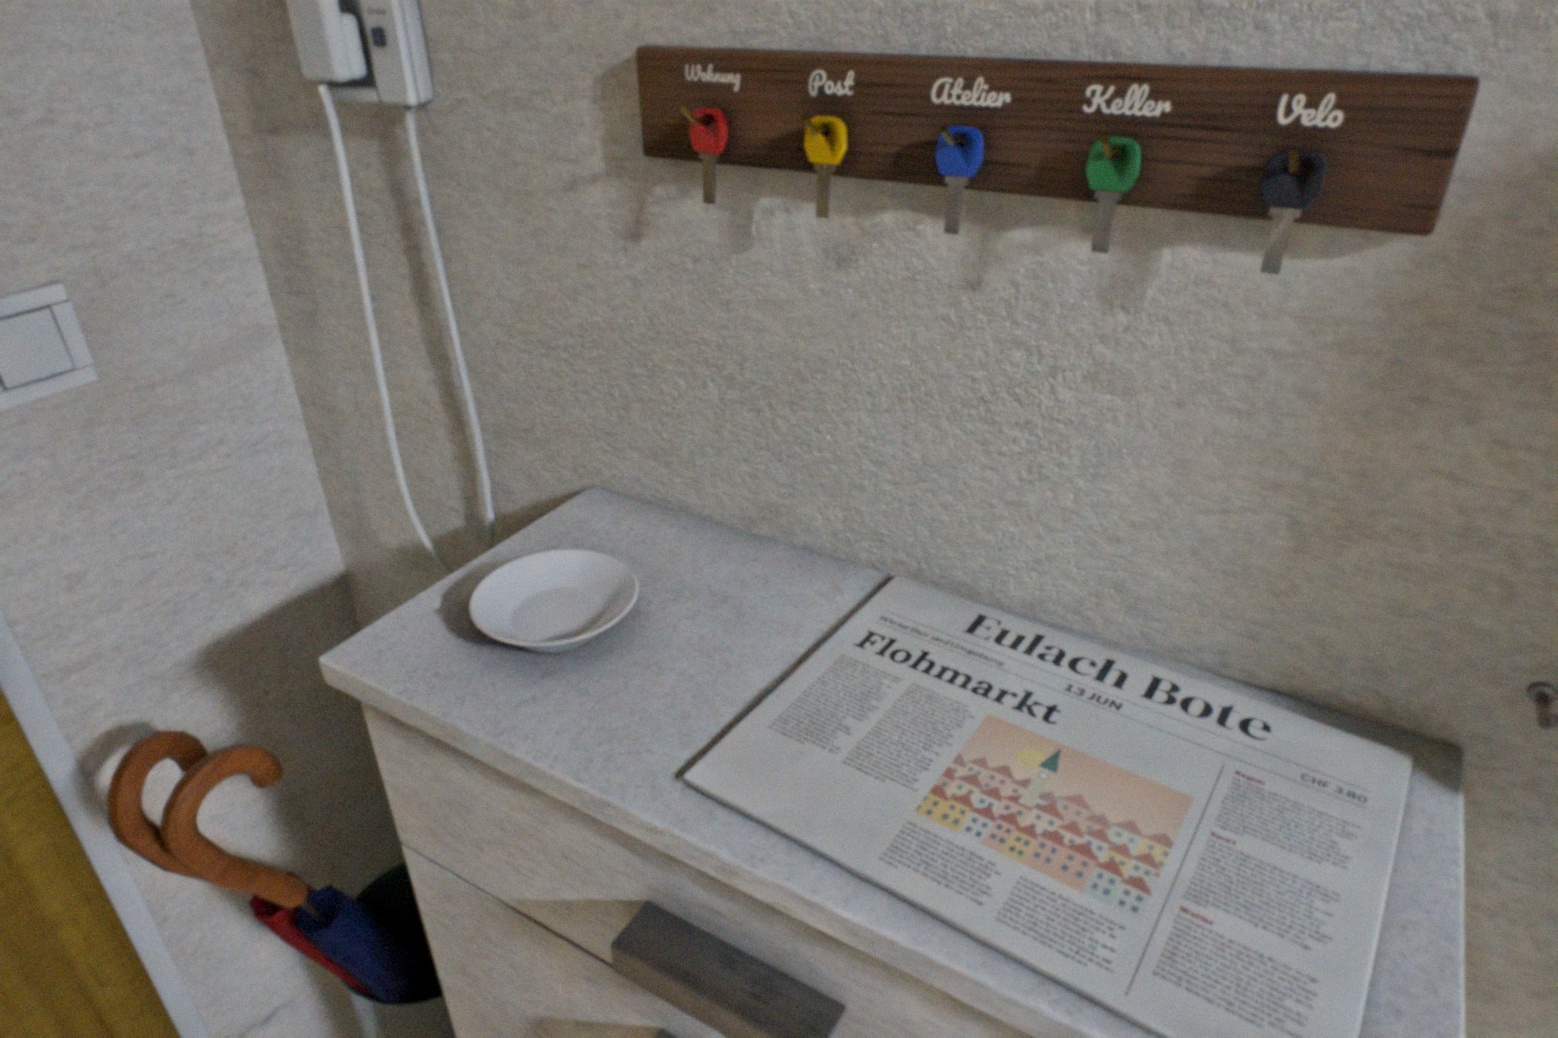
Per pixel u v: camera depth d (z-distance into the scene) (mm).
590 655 622
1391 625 533
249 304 936
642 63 606
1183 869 464
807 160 577
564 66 657
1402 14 421
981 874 463
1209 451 544
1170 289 518
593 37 635
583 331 753
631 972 540
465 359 840
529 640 622
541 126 689
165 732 787
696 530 755
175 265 869
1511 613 500
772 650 624
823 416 670
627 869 561
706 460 745
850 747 538
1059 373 570
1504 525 484
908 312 603
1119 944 430
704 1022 521
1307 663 567
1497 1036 608
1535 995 583
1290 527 539
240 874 785
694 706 579
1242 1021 398
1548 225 426
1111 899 450
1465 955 595
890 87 533
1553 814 532
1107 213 492
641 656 620
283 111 824
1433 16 416
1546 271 433
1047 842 479
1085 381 564
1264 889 454
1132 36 477
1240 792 506
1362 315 477
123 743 937
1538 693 504
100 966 951
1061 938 433
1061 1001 413
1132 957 424
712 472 747
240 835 1077
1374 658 546
